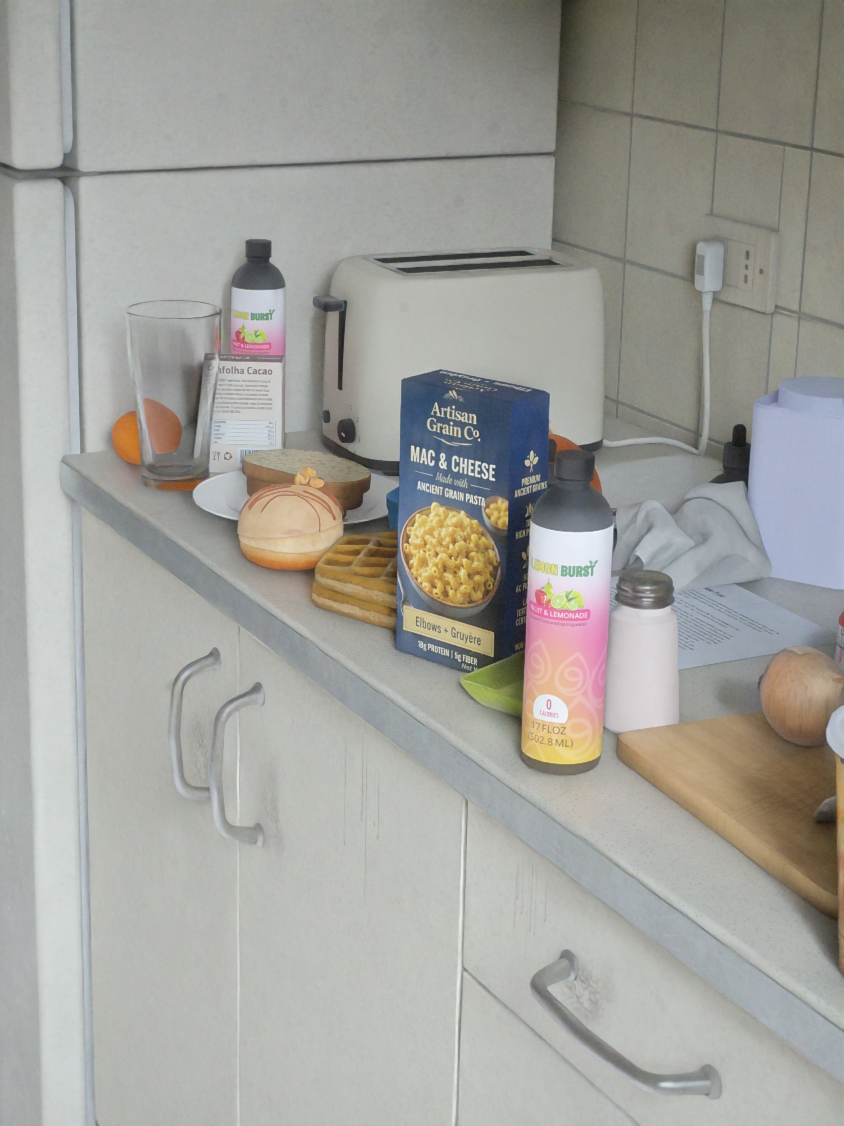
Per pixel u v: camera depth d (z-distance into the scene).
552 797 1.424
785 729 1.449
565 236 2.458
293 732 1.810
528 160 2.381
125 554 2.122
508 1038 1.538
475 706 1.574
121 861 2.245
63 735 2.316
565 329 2.173
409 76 2.289
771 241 2.114
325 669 1.690
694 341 2.262
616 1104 1.424
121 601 2.149
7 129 2.130
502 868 1.515
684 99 2.226
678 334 2.286
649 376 2.343
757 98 2.120
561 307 2.165
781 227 2.111
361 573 1.756
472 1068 1.593
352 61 2.255
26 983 2.435
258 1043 1.965
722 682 1.632
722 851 1.353
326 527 1.840
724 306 2.208
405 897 1.659
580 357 2.191
